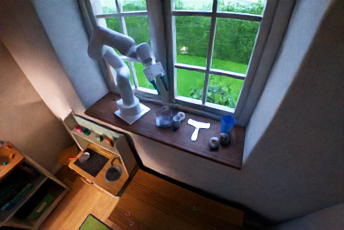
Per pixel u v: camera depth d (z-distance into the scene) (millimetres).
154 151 951
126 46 637
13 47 892
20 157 973
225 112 838
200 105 884
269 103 493
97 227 1230
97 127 1043
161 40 688
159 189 1060
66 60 774
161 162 1025
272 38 487
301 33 320
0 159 956
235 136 773
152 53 703
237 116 818
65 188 1431
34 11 554
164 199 1004
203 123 846
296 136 431
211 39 614
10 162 937
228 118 773
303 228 694
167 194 1030
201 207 951
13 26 709
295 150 468
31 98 1242
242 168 672
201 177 920
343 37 231
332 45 248
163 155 933
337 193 503
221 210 927
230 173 745
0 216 931
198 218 899
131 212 940
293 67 345
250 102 705
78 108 1043
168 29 654
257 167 619
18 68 1074
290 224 817
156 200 1000
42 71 919
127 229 859
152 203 985
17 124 1168
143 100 1056
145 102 1035
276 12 428
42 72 930
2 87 999
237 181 771
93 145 1360
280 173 580
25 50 836
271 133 469
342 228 499
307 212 694
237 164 649
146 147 962
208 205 958
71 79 838
